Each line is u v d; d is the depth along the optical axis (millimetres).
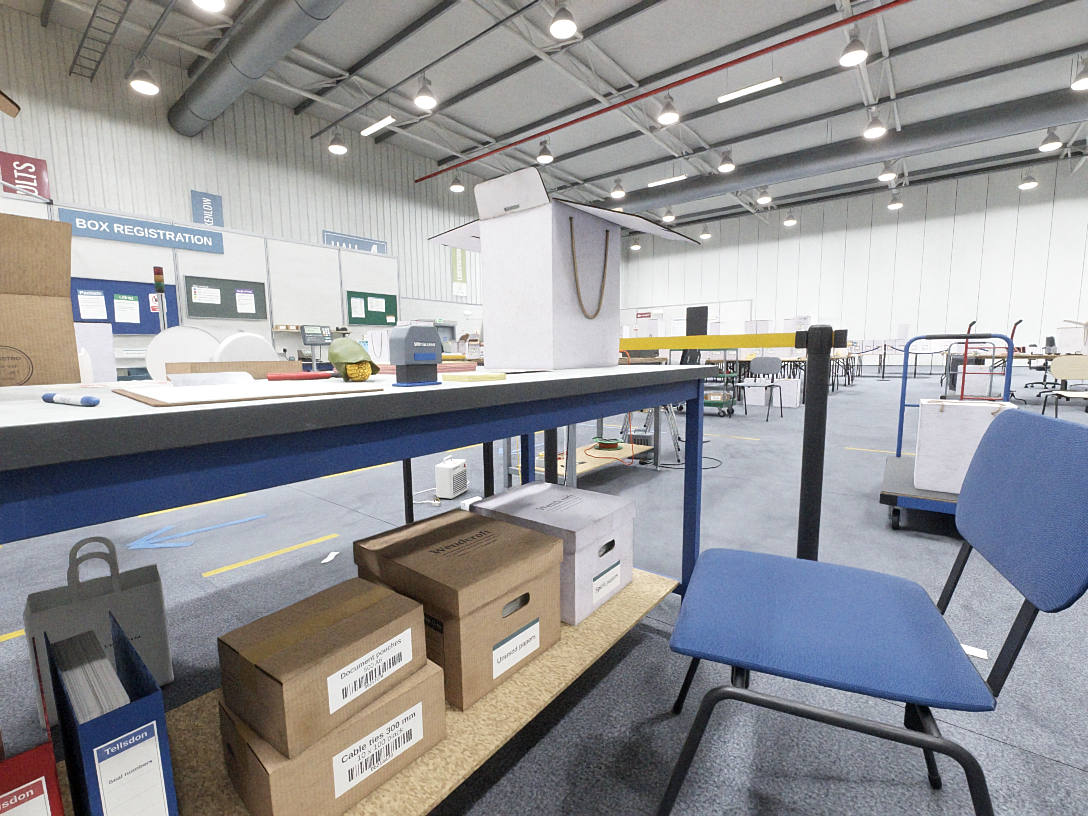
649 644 1471
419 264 20169
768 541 2249
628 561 1469
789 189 24625
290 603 1742
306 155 16285
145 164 13005
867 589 848
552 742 1104
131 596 1245
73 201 11981
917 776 994
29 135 11305
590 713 1192
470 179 21989
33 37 11223
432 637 998
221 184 14440
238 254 6180
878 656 662
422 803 761
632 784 992
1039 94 15366
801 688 1266
